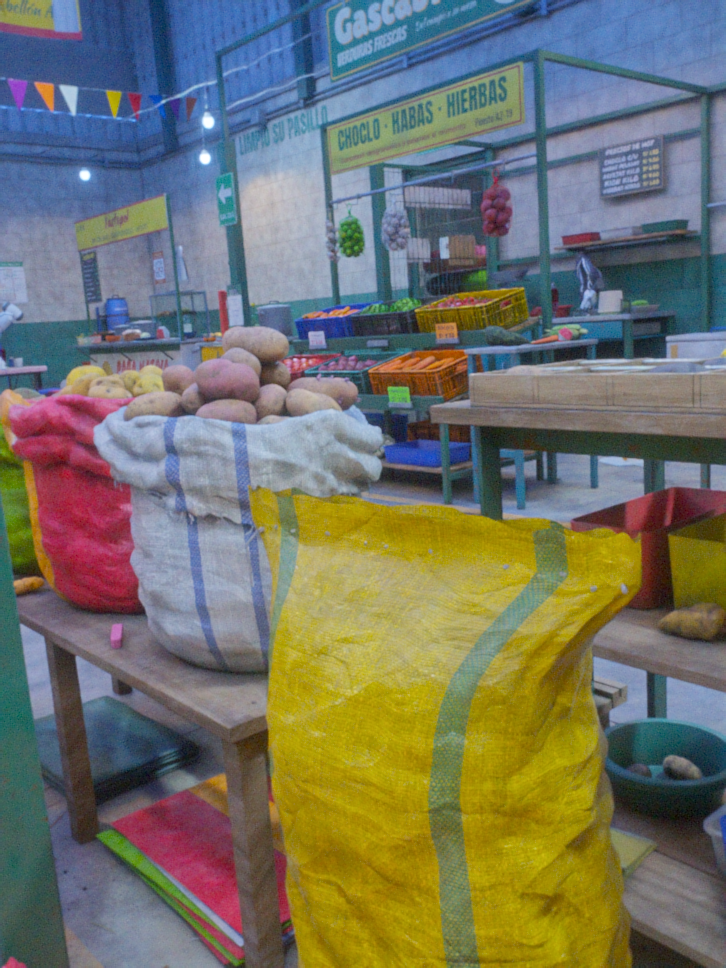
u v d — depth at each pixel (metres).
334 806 0.843
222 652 1.234
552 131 6.437
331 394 1.276
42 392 9.632
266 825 1.171
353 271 8.407
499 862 0.799
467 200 6.843
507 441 1.206
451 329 4.684
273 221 9.210
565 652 0.781
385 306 5.321
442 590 0.852
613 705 1.658
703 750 1.475
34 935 1.111
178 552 1.208
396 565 0.910
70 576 1.562
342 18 4.474
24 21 6.678
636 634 1.145
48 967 1.127
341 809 0.837
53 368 10.570
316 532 1.012
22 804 1.086
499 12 3.761
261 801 1.162
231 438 1.139
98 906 1.474
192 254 10.500
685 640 1.113
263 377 1.294
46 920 1.120
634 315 5.613
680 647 1.092
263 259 9.454
